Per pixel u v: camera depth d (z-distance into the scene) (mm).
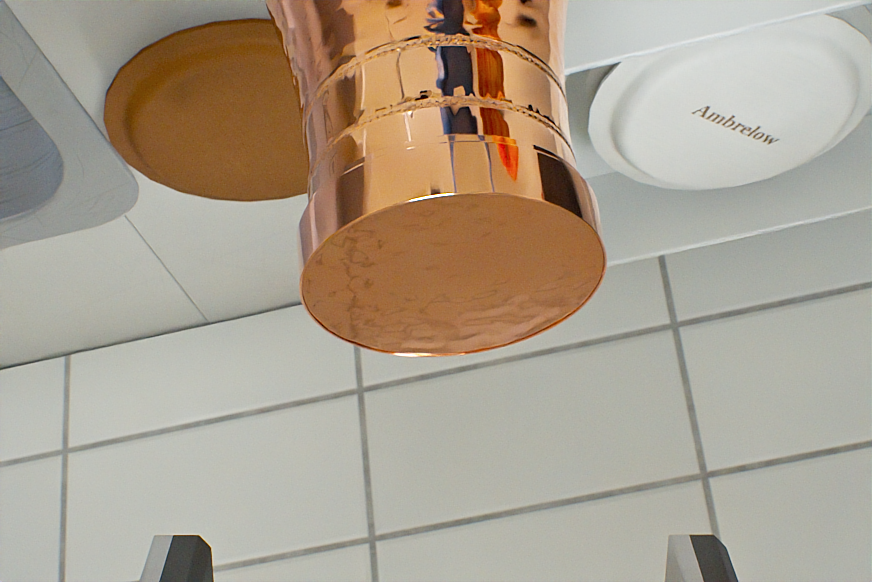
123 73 618
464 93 409
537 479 717
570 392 734
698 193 701
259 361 783
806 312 724
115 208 708
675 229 695
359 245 404
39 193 706
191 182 668
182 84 614
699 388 719
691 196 701
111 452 778
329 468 745
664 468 704
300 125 642
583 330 747
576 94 667
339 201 400
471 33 420
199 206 716
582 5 592
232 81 615
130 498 763
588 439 720
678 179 663
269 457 755
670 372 726
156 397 787
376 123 409
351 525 728
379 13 424
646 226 700
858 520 672
